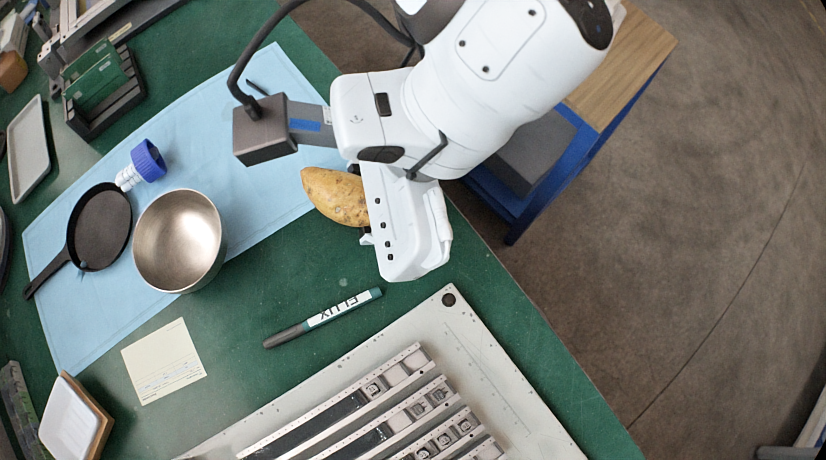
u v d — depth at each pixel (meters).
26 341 0.409
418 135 0.292
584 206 1.304
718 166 1.372
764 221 1.295
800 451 0.711
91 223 0.468
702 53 1.594
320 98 0.529
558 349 0.427
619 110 0.635
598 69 0.664
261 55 0.557
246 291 0.447
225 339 0.428
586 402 0.406
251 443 0.378
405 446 0.371
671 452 1.021
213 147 0.506
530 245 1.260
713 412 1.055
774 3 1.936
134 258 0.395
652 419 1.067
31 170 0.499
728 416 1.044
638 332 1.165
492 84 0.240
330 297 0.446
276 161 0.499
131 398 0.398
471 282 0.453
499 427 0.387
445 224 0.331
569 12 0.194
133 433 0.383
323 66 0.549
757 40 1.703
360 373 0.407
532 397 0.397
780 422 1.003
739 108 1.488
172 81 0.547
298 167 0.496
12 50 0.531
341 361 0.410
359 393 0.381
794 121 1.499
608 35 0.213
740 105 1.495
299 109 0.289
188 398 0.403
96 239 0.461
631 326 1.172
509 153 1.081
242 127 0.281
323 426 0.369
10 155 0.497
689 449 1.017
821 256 1.238
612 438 0.390
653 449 1.031
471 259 0.461
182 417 0.395
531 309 0.442
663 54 0.691
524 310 0.442
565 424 0.399
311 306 0.443
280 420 0.388
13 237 0.462
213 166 0.496
